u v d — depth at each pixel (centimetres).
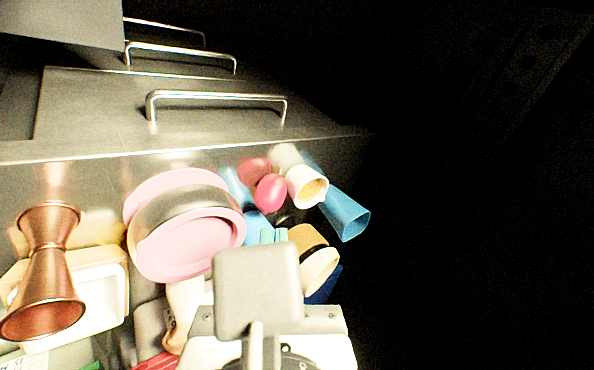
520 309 193.0
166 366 35.6
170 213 25.9
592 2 142.4
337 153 46.7
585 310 164.6
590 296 161.8
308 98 150.6
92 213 27.9
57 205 25.2
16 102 32.6
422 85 144.3
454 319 235.6
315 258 40.3
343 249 224.9
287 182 40.8
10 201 23.1
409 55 147.5
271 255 7.1
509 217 189.2
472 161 133.5
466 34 123.5
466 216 175.9
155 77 45.6
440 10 130.9
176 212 26.0
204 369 11.0
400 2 147.5
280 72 130.6
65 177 24.4
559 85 109.7
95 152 25.2
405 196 167.3
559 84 109.6
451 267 230.0
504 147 122.5
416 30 142.1
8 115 30.2
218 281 6.8
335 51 142.0
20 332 19.2
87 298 31.4
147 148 27.8
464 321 228.4
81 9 31.1
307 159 42.9
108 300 32.4
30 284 19.5
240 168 35.9
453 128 134.9
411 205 165.9
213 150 31.8
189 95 34.2
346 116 179.0
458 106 125.7
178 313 34.1
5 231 24.3
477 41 120.4
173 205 26.3
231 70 60.8
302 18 120.6
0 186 22.1
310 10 120.5
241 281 6.8
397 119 160.0
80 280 26.3
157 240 26.0
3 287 23.6
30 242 22.9
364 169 191.3
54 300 18.7
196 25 98.8
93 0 31.2
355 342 237.0
